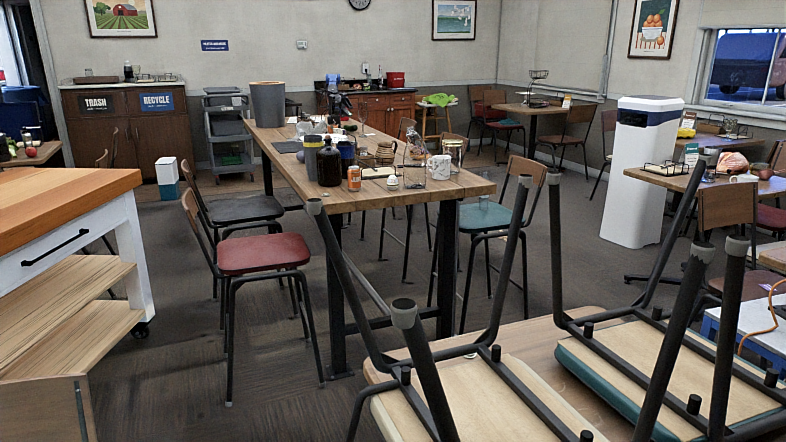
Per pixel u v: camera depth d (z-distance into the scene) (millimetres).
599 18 5493
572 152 6204
